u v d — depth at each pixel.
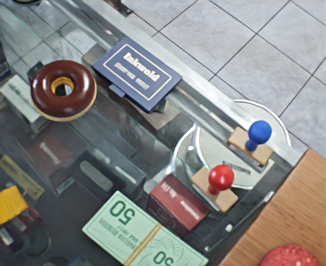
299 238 0.520
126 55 0.609
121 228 0.491
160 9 1.876
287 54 1.847
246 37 1.862
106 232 0.486
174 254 0.484
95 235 0.482
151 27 1.816
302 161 0.579
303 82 1.780
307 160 0.581
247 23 1.906
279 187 0.558
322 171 0.575
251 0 1.987
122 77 0.589
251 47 1.837
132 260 0.472
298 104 1.718
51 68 0.564
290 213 0.536
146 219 0.502
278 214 0.534
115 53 0.609
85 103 0.550
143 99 0.576
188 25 1.850
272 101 1.707
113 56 0.605
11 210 0.469
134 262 0.472
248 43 1.846
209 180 0.486
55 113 0.536
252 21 1.917
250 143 0.547
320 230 0.528
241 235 0.527
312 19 1.985
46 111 0.536
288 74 1.790
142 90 0.583
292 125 1.661
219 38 1.837
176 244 0.491
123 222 0.496
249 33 1.877
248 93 1.711
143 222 0.499
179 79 0.601
